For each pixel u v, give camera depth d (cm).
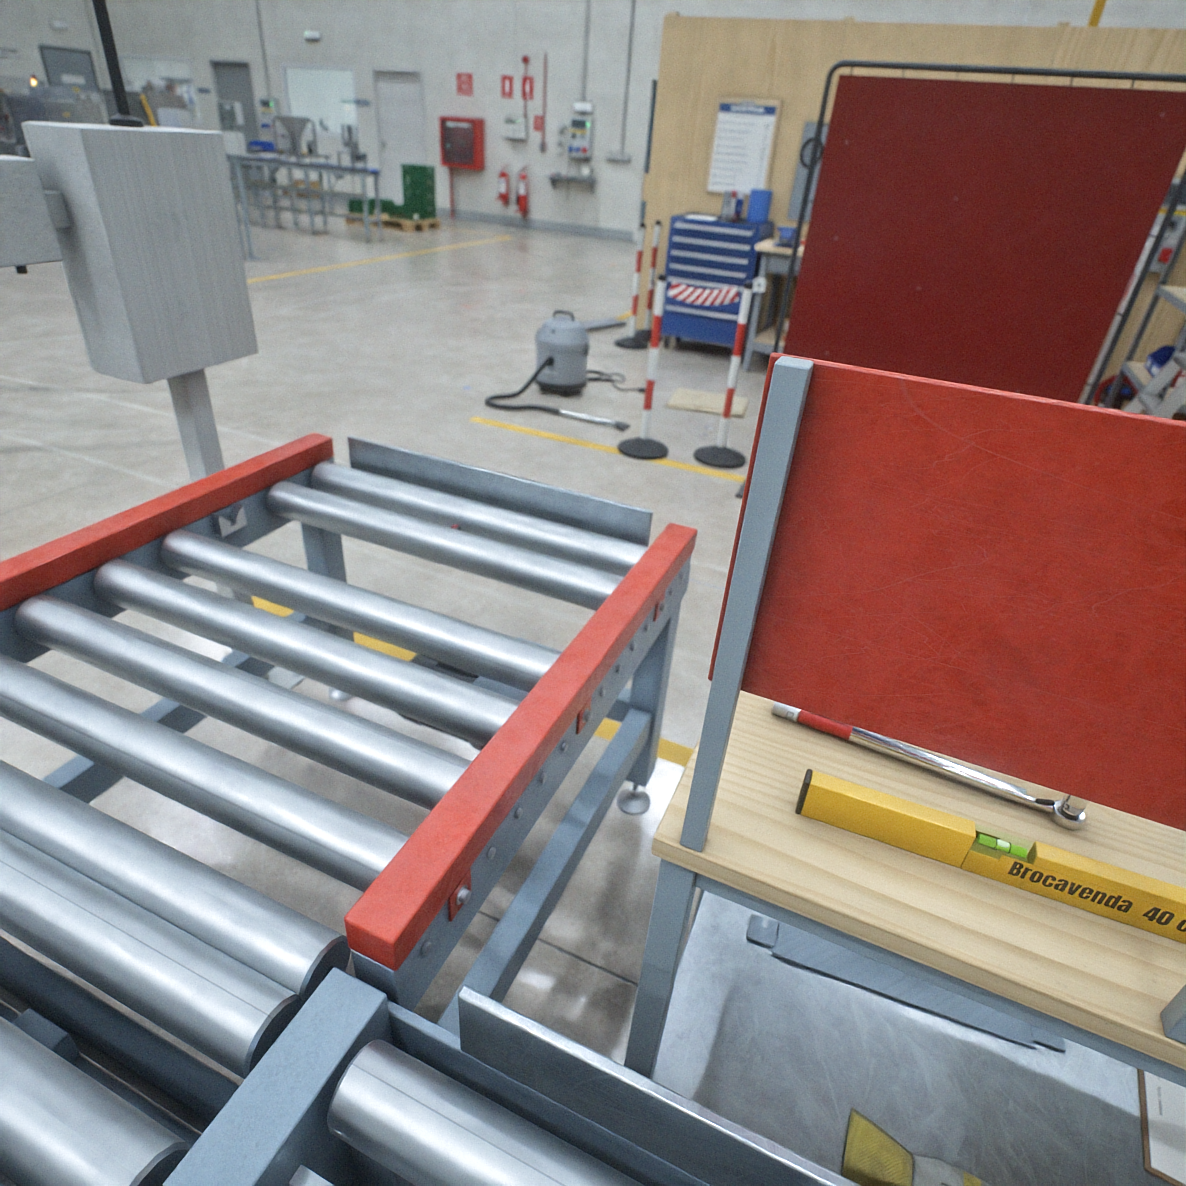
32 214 134.5
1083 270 284.6
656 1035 97.1
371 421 413.6
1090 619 52.1
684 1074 108.4
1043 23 871.7
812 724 92.8
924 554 54.8
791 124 529.0
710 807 72.7
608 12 1046.0
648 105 1079.6
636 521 158.5
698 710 223.3
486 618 257.1
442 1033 73.8
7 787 89.8
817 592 59.7
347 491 174.3
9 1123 61.2
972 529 52.6
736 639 62.3
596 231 1193.5
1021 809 84.5
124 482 327.8
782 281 579.3
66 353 481.7
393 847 86.3
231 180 1015.7
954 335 311.5
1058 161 272.3
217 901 79.0
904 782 86.9
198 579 265.7
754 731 92.7
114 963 73.5
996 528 51.9
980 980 68.6
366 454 181.0
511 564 146.7
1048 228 282.3
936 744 61.8
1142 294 493.2
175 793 94.9
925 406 50.1
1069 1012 66.0
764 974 122.3
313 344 540.3
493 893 165.6
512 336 601.0
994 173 280.9
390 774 98.6
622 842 179.9
